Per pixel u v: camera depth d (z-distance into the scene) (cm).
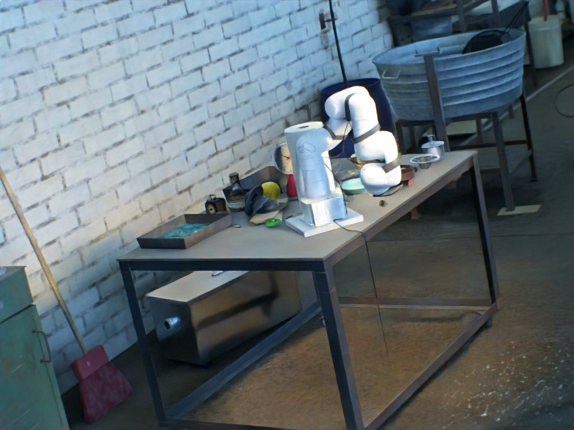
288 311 523.7
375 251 601.3
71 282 505.7
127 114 543.5
